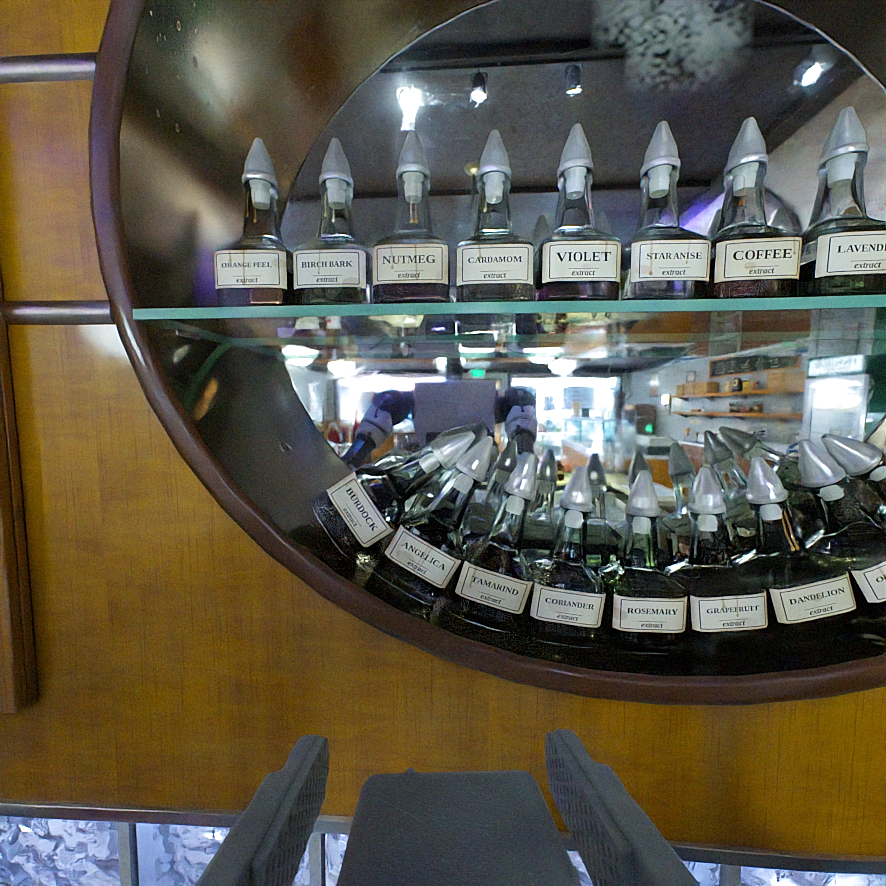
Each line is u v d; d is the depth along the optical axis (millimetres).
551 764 161
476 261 327
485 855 58
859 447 343
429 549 354
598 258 318
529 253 326
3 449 336
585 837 128
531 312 299
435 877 55
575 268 320
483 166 340
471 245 327
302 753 152
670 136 330
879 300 283
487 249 326
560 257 320
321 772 158
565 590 349
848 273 307
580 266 319
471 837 62
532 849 59
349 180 354
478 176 346
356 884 54
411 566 357
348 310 307
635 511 360
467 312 302
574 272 320
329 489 361
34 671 362
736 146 333
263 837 112
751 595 340
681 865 101
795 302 286
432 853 59
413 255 325
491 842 61
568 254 319
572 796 140
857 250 306
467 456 369
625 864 106
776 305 287
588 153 332
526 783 75
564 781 148
